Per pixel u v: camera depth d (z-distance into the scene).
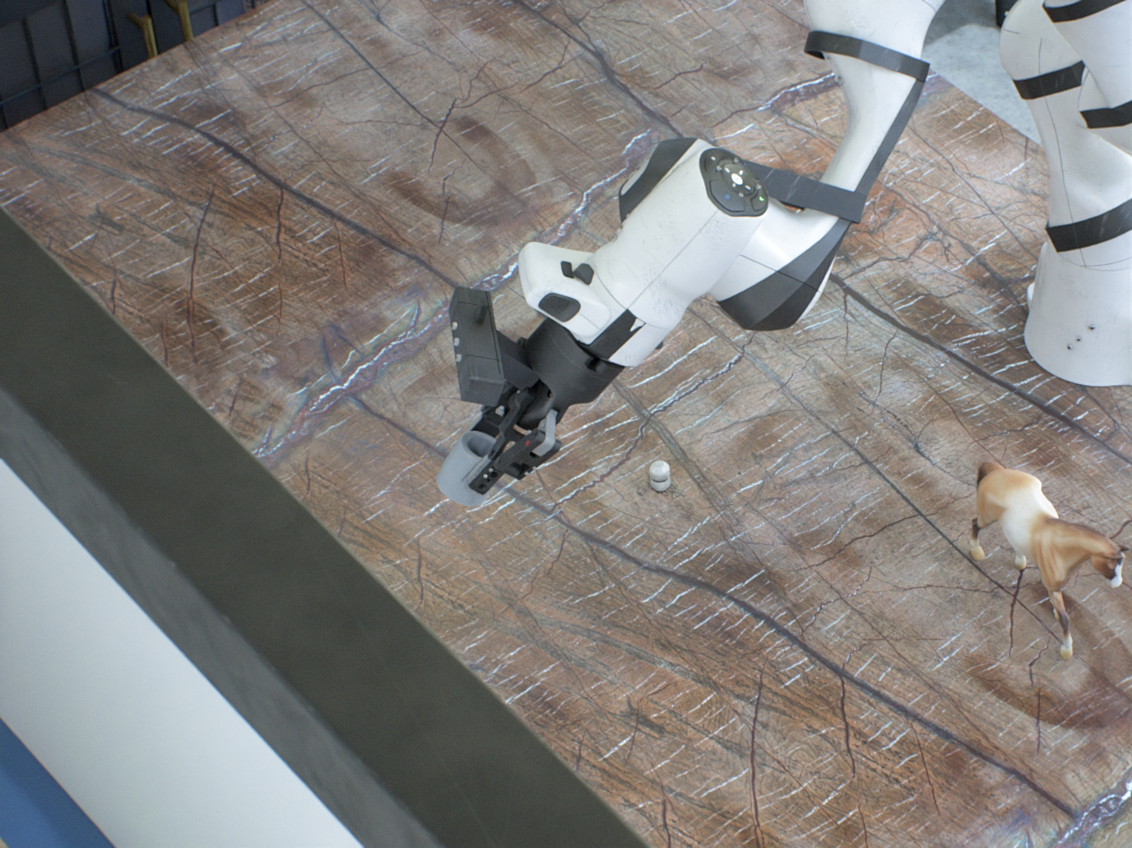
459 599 3.024
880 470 3.130
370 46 3.608
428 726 1.034
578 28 3.622
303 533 1.094
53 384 1.148
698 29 3.616
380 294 3.322
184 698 2.435
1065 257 3.125
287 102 3.542
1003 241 3.357
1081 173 3.058
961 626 2.987
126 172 3.466
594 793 1.014
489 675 2.958
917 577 3.031
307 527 1.096
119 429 1.131
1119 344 3.172
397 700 1.042
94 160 3.481
